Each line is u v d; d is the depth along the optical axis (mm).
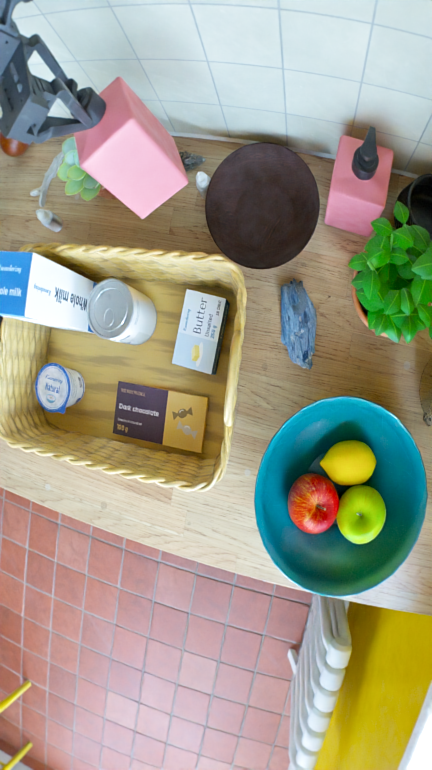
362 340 655
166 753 1623
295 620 1549
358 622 1184
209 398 687
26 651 1746
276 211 679
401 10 336
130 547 1663
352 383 657
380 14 350
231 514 684
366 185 531
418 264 420
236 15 405
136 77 558
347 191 539
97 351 721
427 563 629
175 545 698
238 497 682
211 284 670
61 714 1713
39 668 1734
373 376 651
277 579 669
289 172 656
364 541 577
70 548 1708
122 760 1659
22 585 1748
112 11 424
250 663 1573
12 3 266
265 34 427
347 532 579
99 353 720
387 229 451
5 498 1767
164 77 549
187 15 418
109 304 606
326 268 666
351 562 617
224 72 515
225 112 614
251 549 677
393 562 570
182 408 682
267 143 635
